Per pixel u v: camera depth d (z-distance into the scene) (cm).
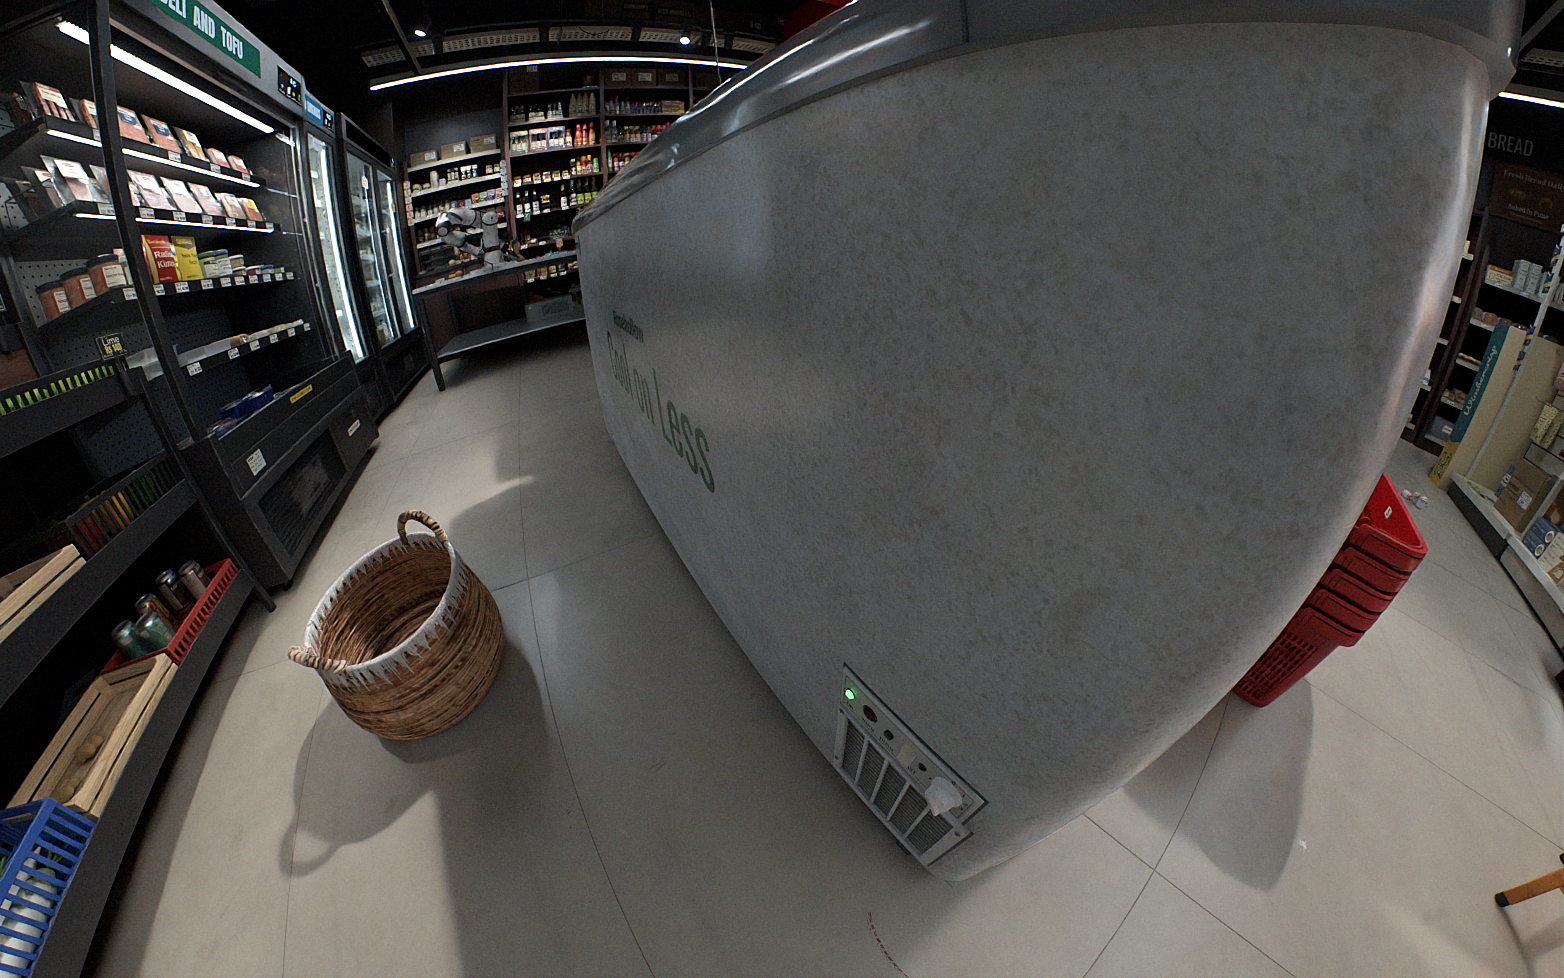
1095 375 12.7
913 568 24.6
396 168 216.6
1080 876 33.3
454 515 110.9
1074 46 8.3
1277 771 33.9
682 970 27.2
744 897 36.8
